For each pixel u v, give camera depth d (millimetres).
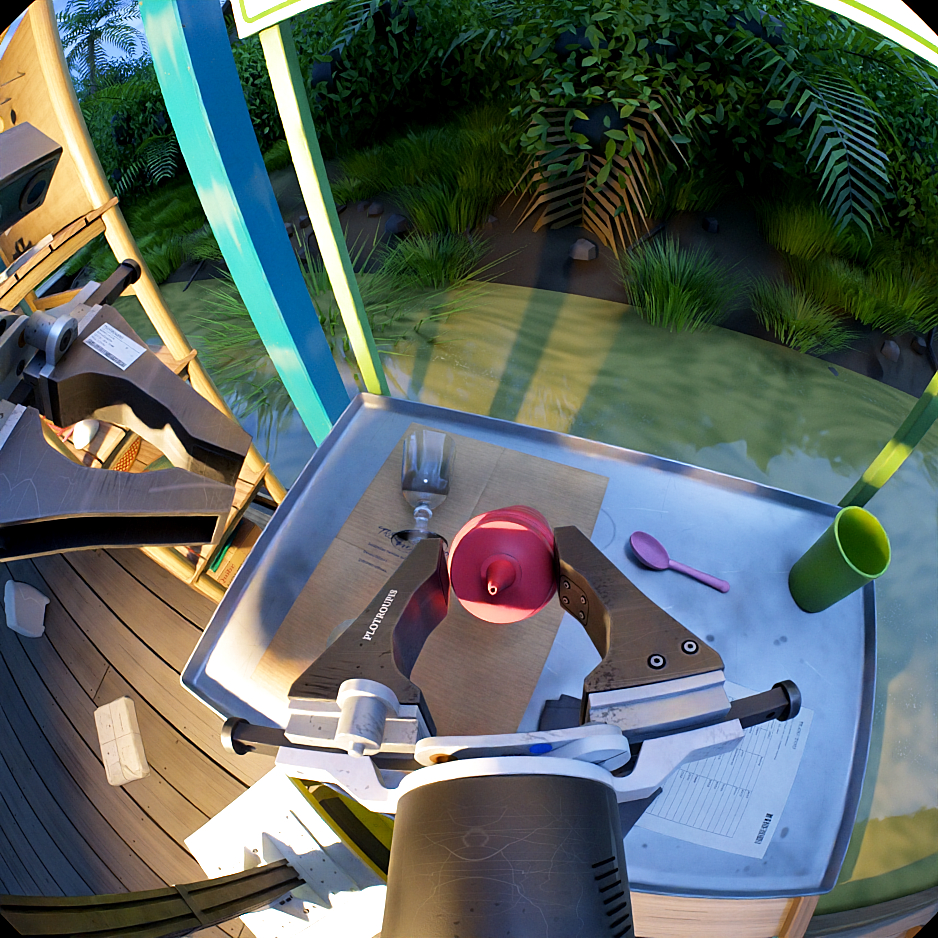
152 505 100
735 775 314
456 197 3336
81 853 689
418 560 166
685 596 445
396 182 3613
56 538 91
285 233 566
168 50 256
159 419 121
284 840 535
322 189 398
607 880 56
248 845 518
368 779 95
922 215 2101
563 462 575
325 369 767
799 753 307
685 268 2754
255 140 436
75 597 1389
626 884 58
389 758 101
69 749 963
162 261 4500
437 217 3346
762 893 213
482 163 3441
